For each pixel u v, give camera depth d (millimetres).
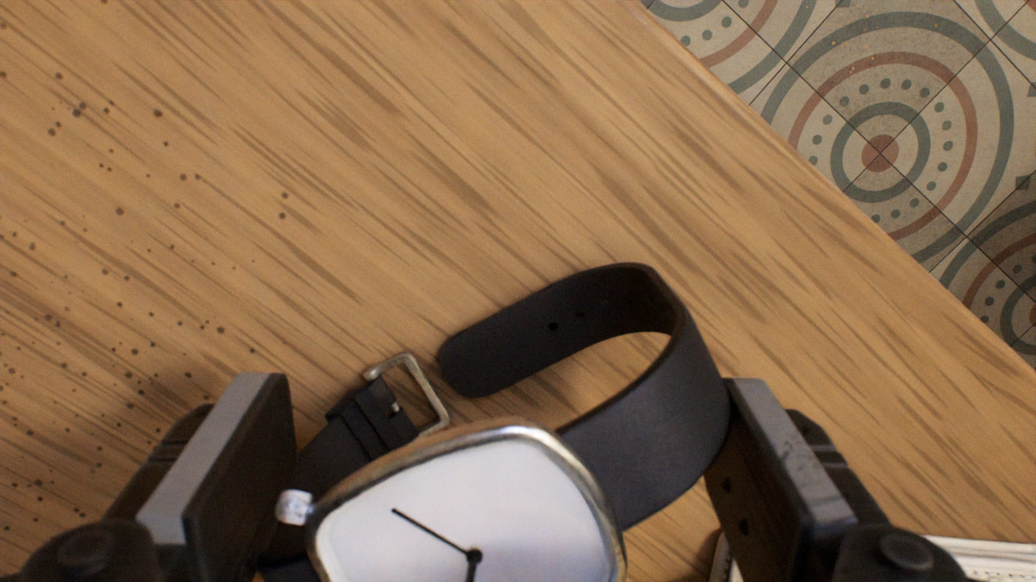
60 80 136
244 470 99
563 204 147
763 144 145
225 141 140
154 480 96
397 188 145
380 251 149
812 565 85
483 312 154
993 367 164
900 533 82
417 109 140
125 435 160
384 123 140
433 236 148
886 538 79
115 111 138
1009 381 165
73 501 165
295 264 149
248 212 145
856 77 1020
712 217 149
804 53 1006
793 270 154
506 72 138
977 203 1088
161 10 132
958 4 996
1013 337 1163
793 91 1022
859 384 164
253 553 103
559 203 147
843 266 154
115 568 75
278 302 152
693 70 140
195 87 137
